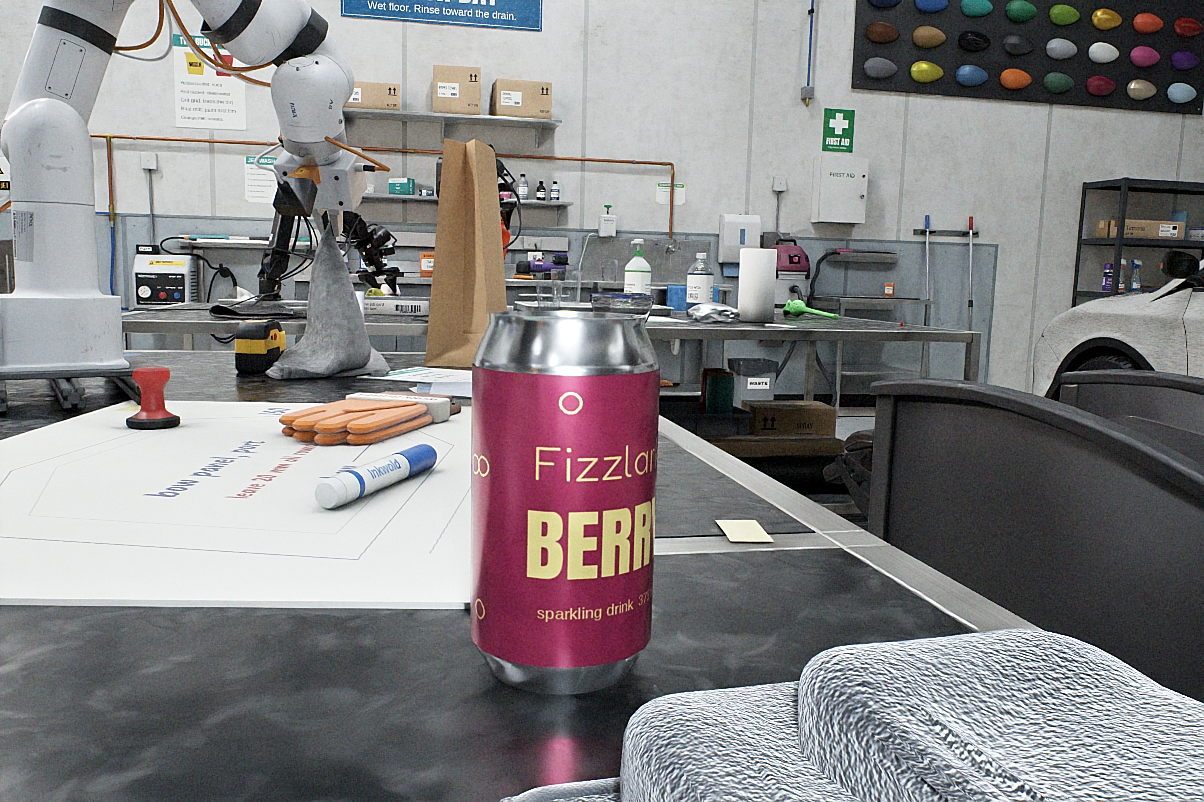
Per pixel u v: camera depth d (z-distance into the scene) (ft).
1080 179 24.345
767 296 9.920
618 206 21.973
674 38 21.692
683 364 22.823
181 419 2.865
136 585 1.394
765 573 1.563
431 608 1.361
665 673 1.162
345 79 3.914
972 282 24.110
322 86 3.749
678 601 1.419
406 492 2.016
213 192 20.132
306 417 2.601
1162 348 13.387
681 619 1.345
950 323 24.145
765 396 21.159
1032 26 23.395
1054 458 5.889
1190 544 5.206
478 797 0.878
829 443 9.977
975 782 0.561
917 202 23.499
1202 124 24.863
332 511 1.844
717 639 1.275
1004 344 24.562
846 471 7.681
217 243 20.207
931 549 6.749
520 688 1.105
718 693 0.811
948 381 6.459
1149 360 13.573
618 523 1.062
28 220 3.275
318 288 4.232
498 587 1.075
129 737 0.969
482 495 1.084
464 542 1.660
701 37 21.816
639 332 1.080
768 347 23.217
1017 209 24.094
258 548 1.592
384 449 2.481
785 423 11.338
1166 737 0.619
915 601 1.445
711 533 1.796
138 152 19.728
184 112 19.790
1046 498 5.950
